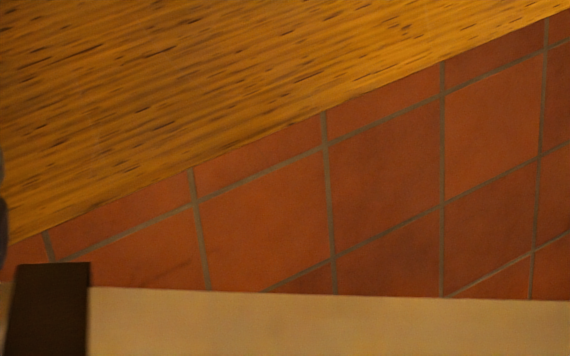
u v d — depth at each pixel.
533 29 1.684
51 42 0.379
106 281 1.472
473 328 0.101
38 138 0.394
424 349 0.098
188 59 0.413
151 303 0.104
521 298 2.013
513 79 1.714
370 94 1.566
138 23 0.394
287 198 1.577
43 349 0.089
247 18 0.418
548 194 1.906
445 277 1.859
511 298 1.996
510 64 1.694
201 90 0.423
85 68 0.391
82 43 0.386
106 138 0.410
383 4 0.451
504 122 1.751
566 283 2.073
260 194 1.546
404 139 1.647
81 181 0.413
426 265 1.816
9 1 0.363
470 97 1.680
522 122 1.775
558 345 0.099
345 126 1.570
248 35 0.423
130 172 0.424
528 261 1.969
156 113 0.417
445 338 0.100
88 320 0.095
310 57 0.444
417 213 1.742
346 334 0.100
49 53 0.380
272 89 0.441
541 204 1.908
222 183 1.499
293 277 1.661
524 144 1.804
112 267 1.466
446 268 1.849
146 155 0.424
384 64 0.467
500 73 1.691
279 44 0.433
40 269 0.107
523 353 0.098
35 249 1.385
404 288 1.814
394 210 1.710
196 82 0.420
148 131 0.419
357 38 0.452
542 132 1.815
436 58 0.482
